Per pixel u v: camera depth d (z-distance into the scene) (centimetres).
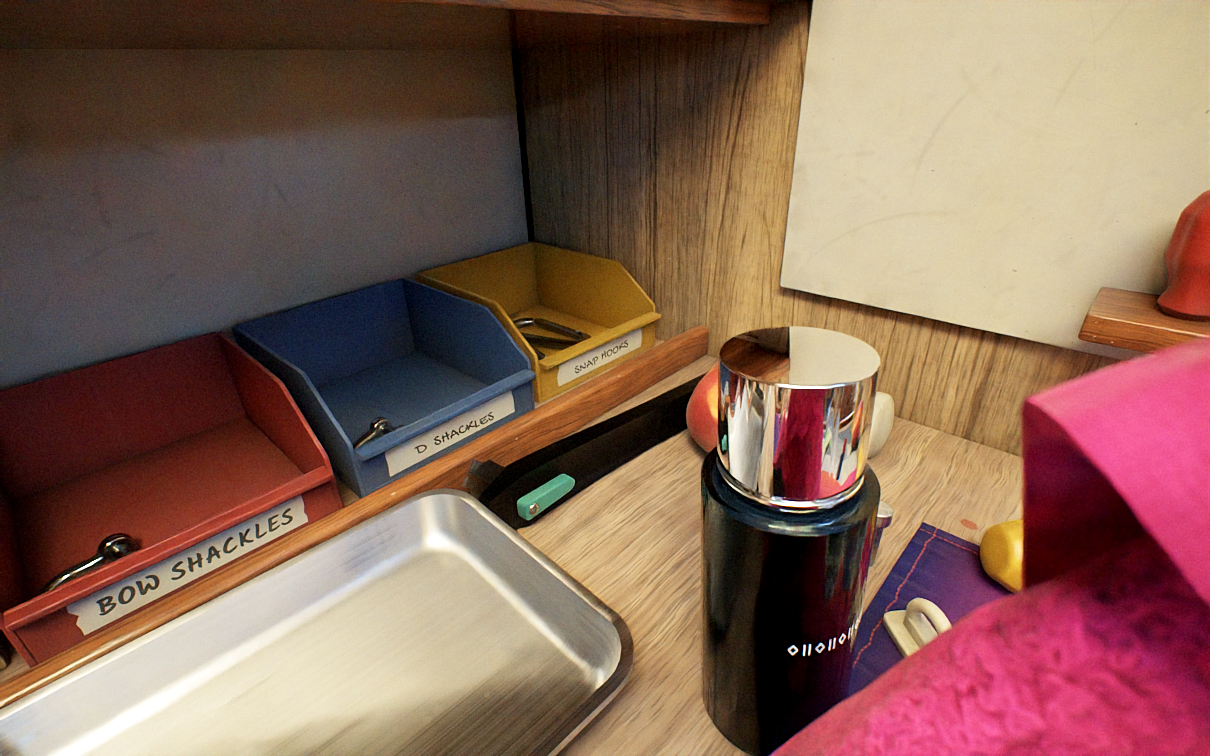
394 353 53.2
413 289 50.9
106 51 35.9
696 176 47.1
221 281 44.2
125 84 37.0
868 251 38.8
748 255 46.3
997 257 33.8
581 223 58.4
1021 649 5.2
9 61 33.2
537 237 64.1
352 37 34.9
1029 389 35.8
